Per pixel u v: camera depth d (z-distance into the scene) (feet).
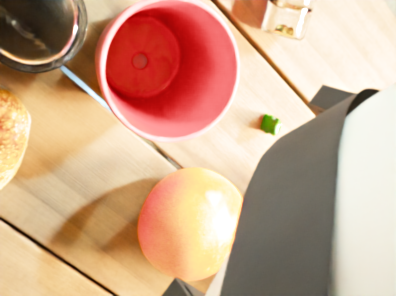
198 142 1.739
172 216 1.469
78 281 1.711
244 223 0.190
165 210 1.482
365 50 1.880
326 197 0.166
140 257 1.768
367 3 1.835
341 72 1.867
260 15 1.705
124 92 1.582
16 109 1.424
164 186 1.534
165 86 1.622
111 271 1.743
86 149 1.613
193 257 1.471
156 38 1.576
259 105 1.784
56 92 1.539
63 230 1.650
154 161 1.701
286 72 1.789
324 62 1.832
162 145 1.697
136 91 1.596
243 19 1.687
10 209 1.576
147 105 1.558
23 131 1.447
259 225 0.183
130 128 1.313
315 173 0.179
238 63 1.370
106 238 1.708
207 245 1.467
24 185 1.573
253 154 1.823
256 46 1.748
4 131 1.413
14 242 1.605
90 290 1.734
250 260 0.172
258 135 1.811
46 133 1.558
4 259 1.607
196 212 1.465
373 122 0.183
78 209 1.651
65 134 1.579
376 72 1.920
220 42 1.390
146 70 1.589
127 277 1.769
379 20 1.870
